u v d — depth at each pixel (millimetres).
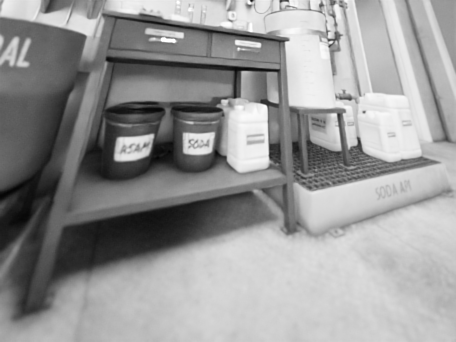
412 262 743
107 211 643
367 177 1060
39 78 718
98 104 1120
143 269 658
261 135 1005
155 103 1309
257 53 1055
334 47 2162
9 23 672
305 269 691
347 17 2317
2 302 545
